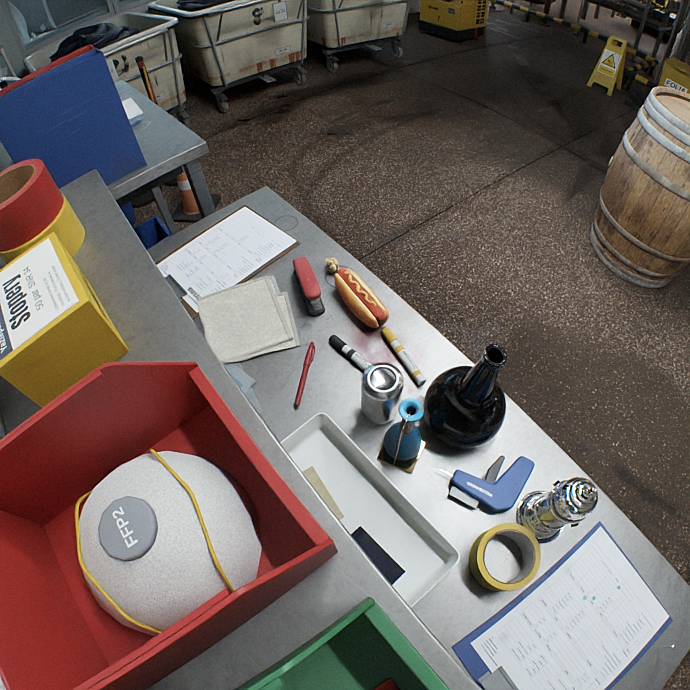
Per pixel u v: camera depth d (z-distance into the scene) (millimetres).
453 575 567
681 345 1731
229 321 845
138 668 134
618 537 560
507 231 2212
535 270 2044
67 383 306
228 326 839
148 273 383
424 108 3065
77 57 710
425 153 2676
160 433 279
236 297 880
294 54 3092
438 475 653
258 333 823
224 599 144
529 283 1999
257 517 252
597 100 3224
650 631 466
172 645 139
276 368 784
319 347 802
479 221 2266
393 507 628
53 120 726
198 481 229
